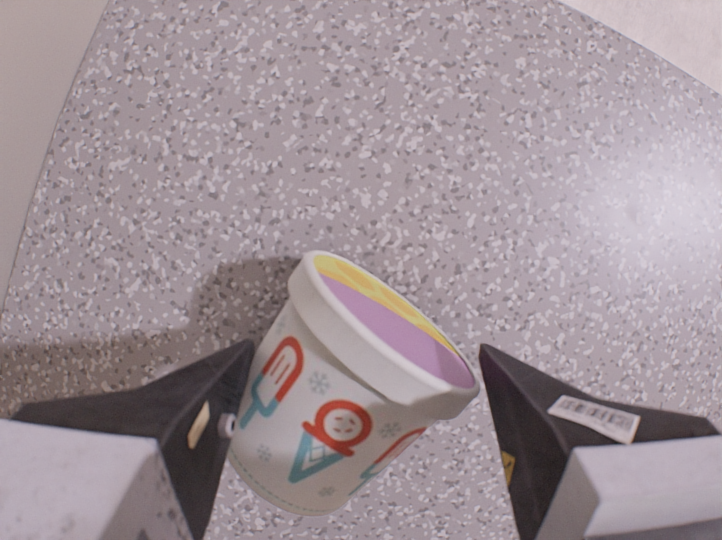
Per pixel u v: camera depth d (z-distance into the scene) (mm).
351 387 101
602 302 169
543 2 158
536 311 168
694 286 169
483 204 164
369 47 158
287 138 161
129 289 164
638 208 166
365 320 107
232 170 161
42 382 167
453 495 174
